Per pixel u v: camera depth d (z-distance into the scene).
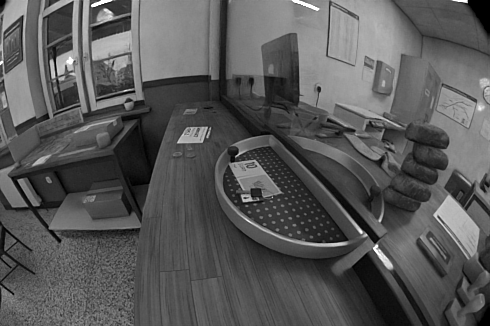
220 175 0.345
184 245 0.223
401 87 1.430
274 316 0.142
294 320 0.135
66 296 0.587
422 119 1.400
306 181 0.320
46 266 0.694
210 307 0.152
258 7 0.849
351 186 0.324
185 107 0.925
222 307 0.153
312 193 0.303
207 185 0.340
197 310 0.147
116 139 0.798
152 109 1.136
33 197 1.007
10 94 0.462
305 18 0.938
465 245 0.120
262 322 0.137
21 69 0.431
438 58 0.910
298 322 0.132
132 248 1.106
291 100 0.507
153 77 1.003
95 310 0.607
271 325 0.133
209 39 0.931
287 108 0.929
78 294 0.649
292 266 0.198
